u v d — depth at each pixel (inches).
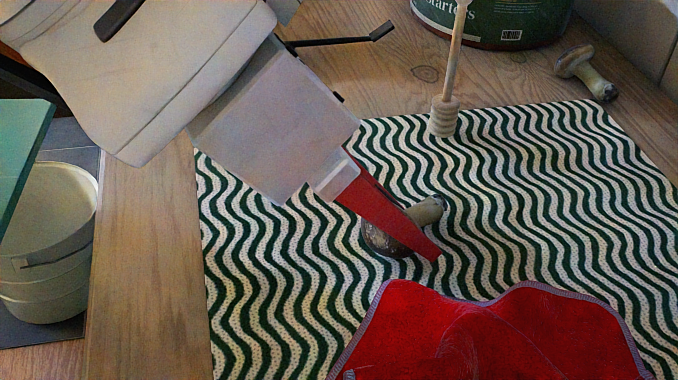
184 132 18.38
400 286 13.63
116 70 7.41
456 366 10.93
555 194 17.01
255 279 14.32
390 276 14.58
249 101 9.68
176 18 7.23
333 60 21.81
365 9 24.84
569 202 16.79
